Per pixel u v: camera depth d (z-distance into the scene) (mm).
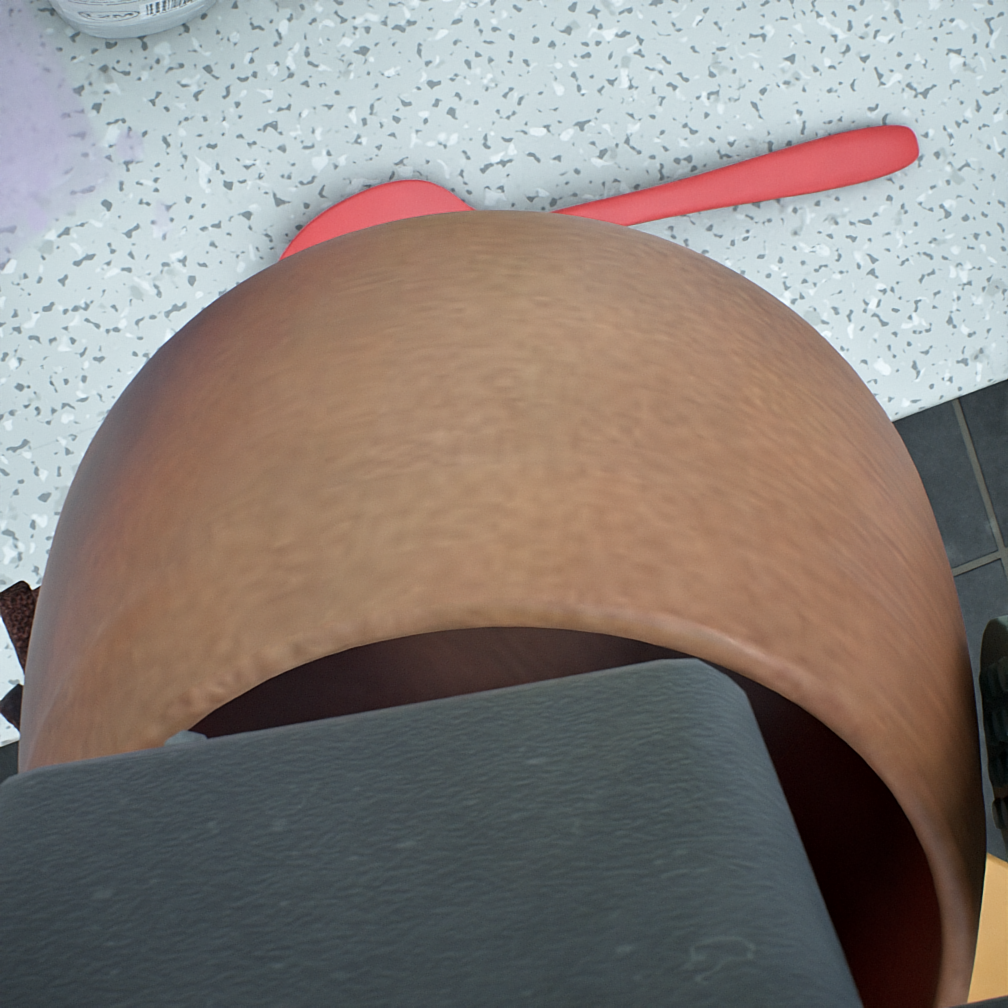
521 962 56
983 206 455
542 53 438
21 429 423
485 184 437
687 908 57
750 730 72
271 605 141
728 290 177
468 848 64
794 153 441
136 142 425
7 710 220
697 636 138
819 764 208
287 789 72
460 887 62
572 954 56
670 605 138
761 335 173
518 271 169
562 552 140
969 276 455
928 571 166
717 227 445
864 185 450
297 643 138
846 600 148
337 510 145
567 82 439
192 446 161
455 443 148
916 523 171
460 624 137
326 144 431
